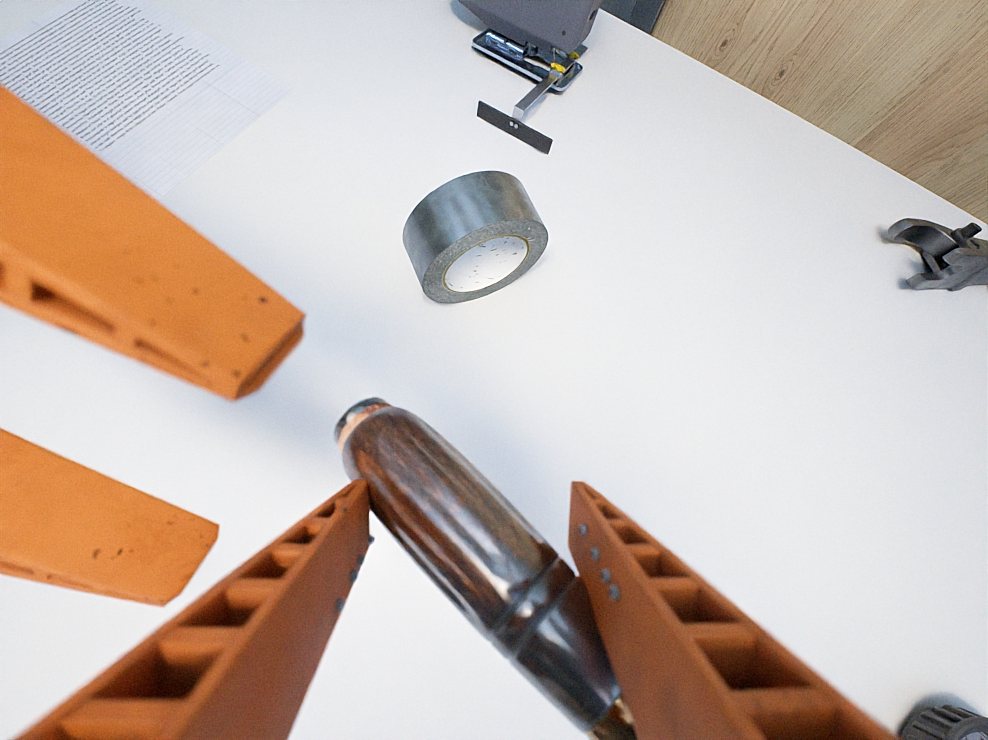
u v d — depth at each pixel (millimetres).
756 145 514
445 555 103
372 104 463
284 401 352
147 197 62
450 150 455
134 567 95
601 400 386
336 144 440
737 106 533
